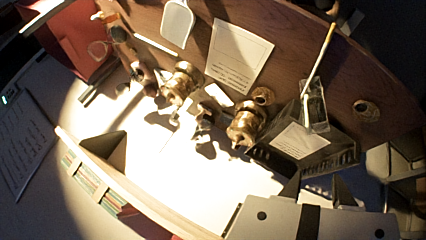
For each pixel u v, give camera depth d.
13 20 0.949
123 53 0.639
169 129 0.728
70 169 0.400
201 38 0.380
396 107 0.205
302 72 0.305
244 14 0.274
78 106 0.739
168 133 0.713
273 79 0.366
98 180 0.401
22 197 0.490
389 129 0.246
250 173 0.668
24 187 0.502
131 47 0.565
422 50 0.377
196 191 0.622
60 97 0.753
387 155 0.697
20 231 0.413
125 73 0.850
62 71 0.837
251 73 0.388
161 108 0.770
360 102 0.254
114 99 0.773
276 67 0.335
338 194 0.103
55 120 0.691
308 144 0.468
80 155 0.409
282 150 0.585
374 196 0.628
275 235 0.077
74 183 0.575
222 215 0.587
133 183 0.577
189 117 0.761
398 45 0.476
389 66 0.589
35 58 0.860
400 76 0.567
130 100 0.777
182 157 0.678
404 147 0.700
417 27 0.336
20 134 0.614
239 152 0.706
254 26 0.285
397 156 0.757
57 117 0.699
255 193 0.632
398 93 0.186
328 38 0.213
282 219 0.085
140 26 0.446
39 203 0.502
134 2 0.371
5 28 0.905
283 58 0.307
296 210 0.087
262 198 0.105
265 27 0.274
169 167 0.655
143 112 0.754
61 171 0.587
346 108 0.297
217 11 0.297
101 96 0.775
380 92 0.215
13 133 0.608
